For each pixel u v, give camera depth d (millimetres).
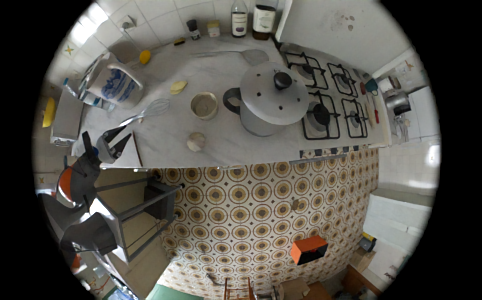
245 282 1069
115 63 157
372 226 842
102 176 555
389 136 362
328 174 1195
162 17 226
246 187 1193
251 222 1162
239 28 318
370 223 916
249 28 370
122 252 288
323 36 297
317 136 416
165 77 363
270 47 372
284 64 442
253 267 1101
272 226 1155
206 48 372
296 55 438
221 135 344
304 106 187
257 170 1207
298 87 185
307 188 1186
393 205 542
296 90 183
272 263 1103
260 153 340
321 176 1194
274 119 187
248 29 377
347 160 1205
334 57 450
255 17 264
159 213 860
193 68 364
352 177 1185
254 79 187
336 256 1067
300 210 1166
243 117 275
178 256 1113
